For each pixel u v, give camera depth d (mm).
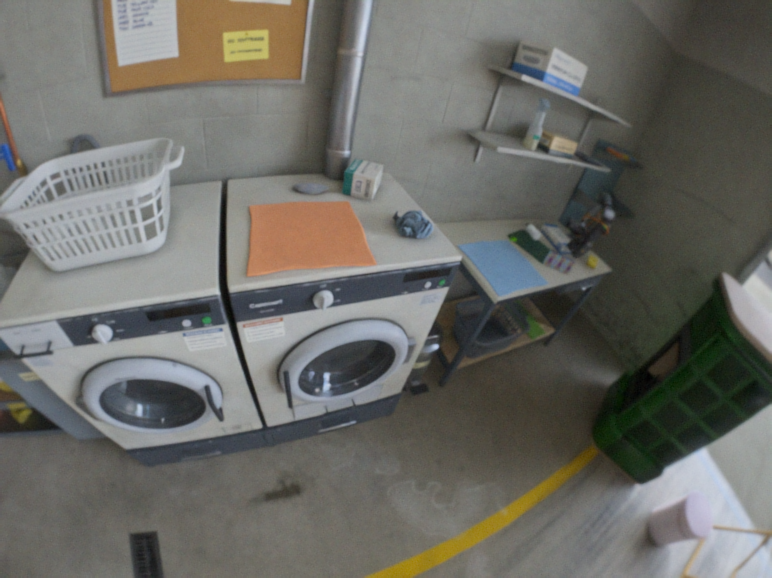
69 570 677
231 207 947
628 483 1507
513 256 1639
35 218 466
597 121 1645
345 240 907
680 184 1711
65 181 665
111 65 652
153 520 1029
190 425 986
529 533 1287
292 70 936
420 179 1509
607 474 1562
